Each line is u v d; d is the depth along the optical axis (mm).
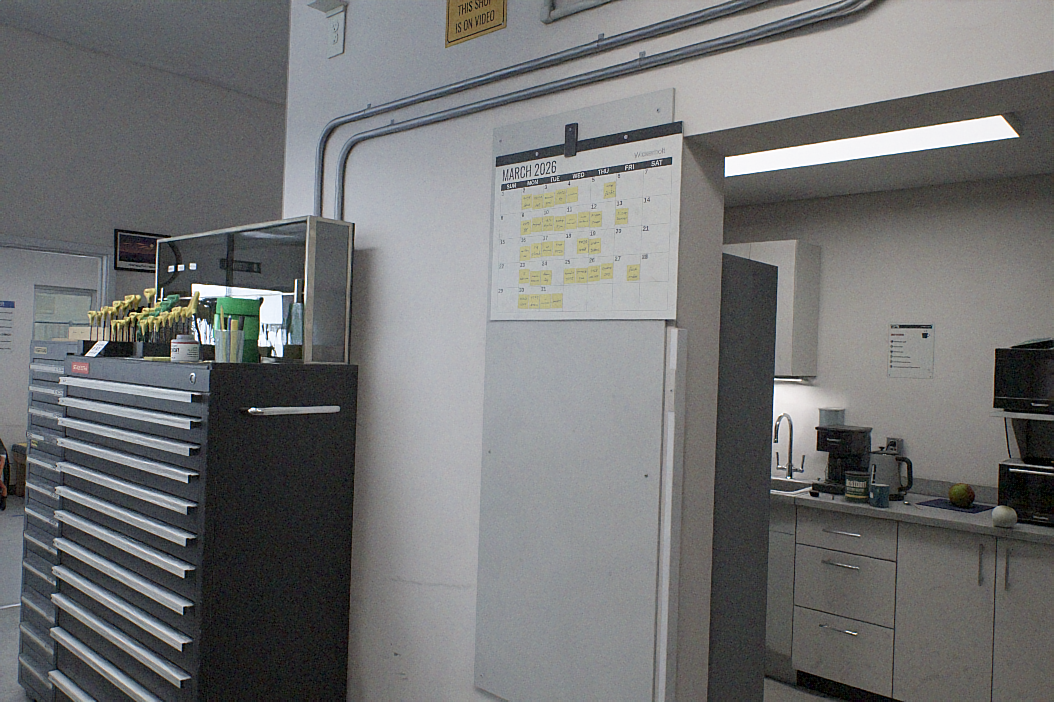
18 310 7626
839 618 3566
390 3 2423
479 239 2137
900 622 3395
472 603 2117
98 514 2518
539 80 2008
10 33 4323
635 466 1769
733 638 2029
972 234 3791
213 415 2059
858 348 4132
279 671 2221
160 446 2172
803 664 3670
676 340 1706
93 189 4656
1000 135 2889
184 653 2102
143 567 2285
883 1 1451
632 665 1761
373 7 2480
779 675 3817
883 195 4069
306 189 2704
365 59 2500
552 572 1921
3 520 6553
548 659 1922
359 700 2433
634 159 1788
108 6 3790
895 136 2948
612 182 1826
